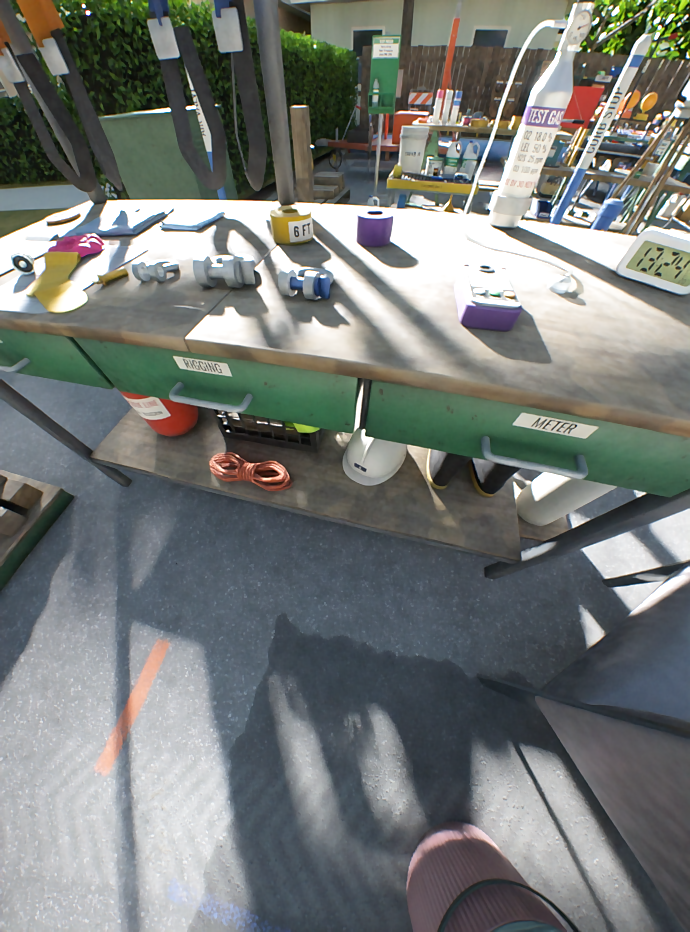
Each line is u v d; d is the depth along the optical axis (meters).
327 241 0.563
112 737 0.753
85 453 1.003
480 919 0.406
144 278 0.464
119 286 0.464
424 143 2.671
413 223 0.630
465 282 0.386
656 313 0.404
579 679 0.526
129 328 0.384
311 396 0.416
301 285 0.403
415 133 2.578
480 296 0.354
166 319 0.395
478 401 0.346
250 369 0.400
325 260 0.505
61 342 0.453
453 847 0.570
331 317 0.389
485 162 5.475
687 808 0.312
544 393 0.301
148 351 0.421
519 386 0.306
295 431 0.975
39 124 0.620
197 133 1.498
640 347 0.351
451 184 2.642
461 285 0.391
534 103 0.452
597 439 0.344
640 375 0.318
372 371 0.336
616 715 0.395
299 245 0.552
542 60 5.264
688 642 0.495
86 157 0.695
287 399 0.436
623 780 0.401
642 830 0.394
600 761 0.437
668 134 3.181
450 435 0.411
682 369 0.325
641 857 0.416
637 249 0.439
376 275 0.467
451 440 0.419
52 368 0.530
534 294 0.430
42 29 0.481
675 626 0.530
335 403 0.416
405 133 2.613
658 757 0.334
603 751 0.424
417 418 0.399
